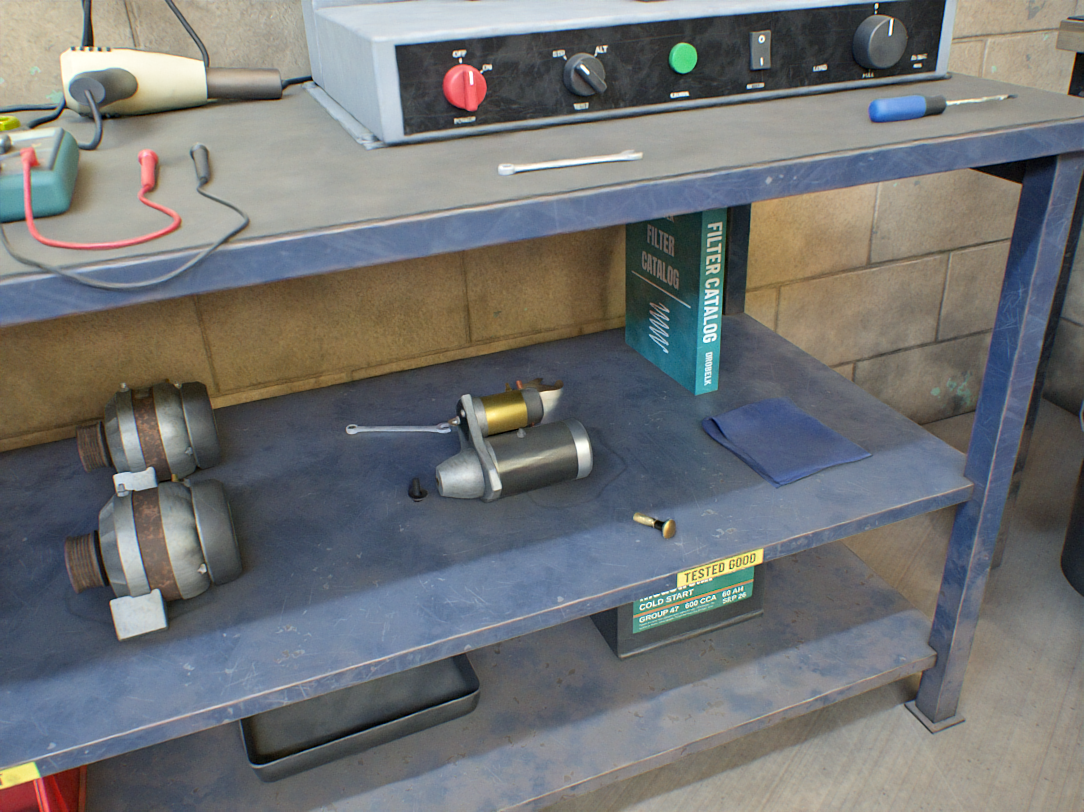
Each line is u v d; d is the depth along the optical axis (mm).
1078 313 2027
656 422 1324
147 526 953
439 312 1527
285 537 1116
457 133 892
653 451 1255
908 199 1785
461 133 894
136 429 1157
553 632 1361
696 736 1183
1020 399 1090
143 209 733
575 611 1001
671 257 1358
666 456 1243
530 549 1077
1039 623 1514
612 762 1153
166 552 952
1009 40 1710
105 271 631
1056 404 2137
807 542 1091
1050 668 1426
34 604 1024
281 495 1197
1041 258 1001
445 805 1107
